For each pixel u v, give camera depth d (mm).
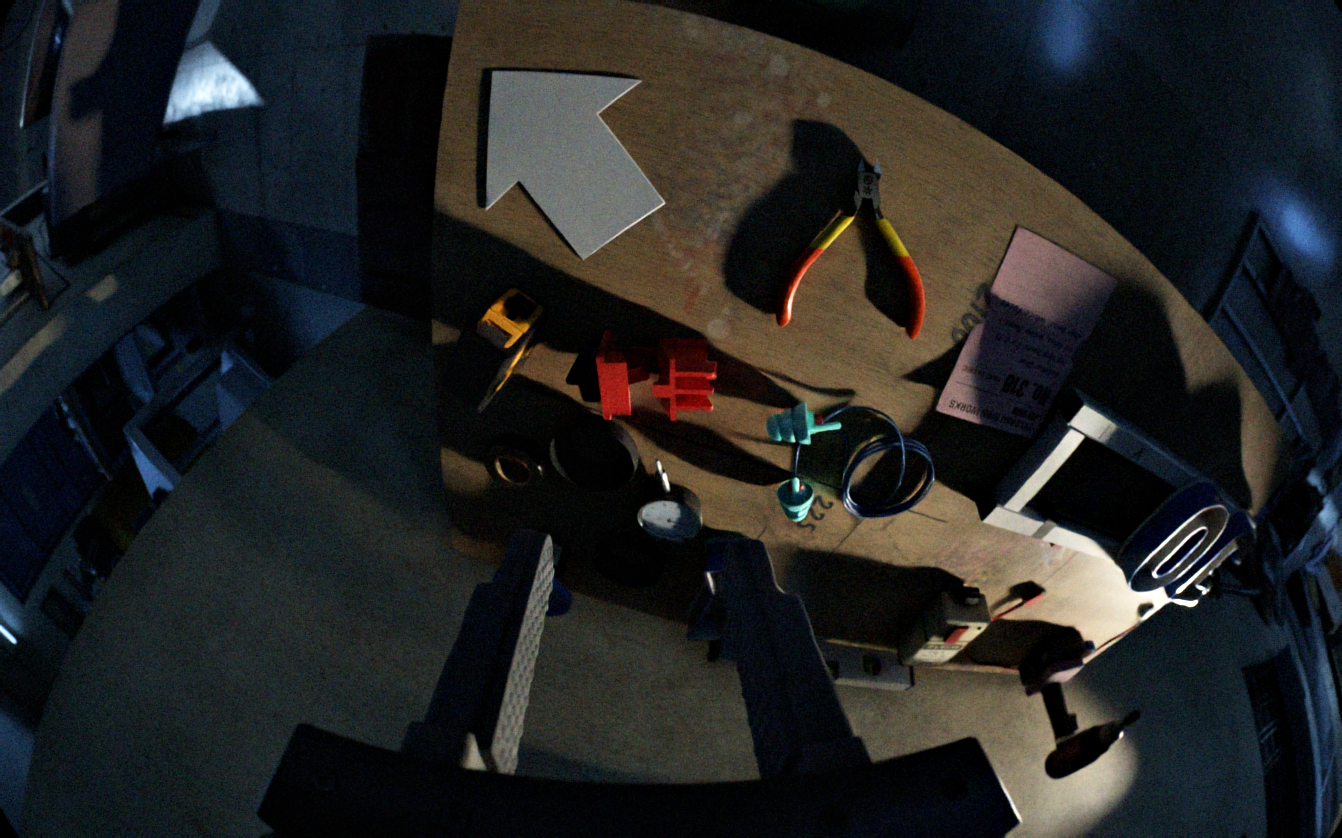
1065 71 617
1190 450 300
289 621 429
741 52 214
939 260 267
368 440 673
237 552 455
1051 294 259
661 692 526
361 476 622
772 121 236
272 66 800
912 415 342
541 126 253
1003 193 230
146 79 445
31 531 1008
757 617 105
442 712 70
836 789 52
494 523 514
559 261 311
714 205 274
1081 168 741
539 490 463
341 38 774
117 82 345
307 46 776
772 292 303
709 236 286
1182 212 686
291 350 1474
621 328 337
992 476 365
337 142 967
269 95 859
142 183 872
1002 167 221
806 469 392
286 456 594
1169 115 555
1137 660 699
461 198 289
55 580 1212
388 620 486
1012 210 235
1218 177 571
